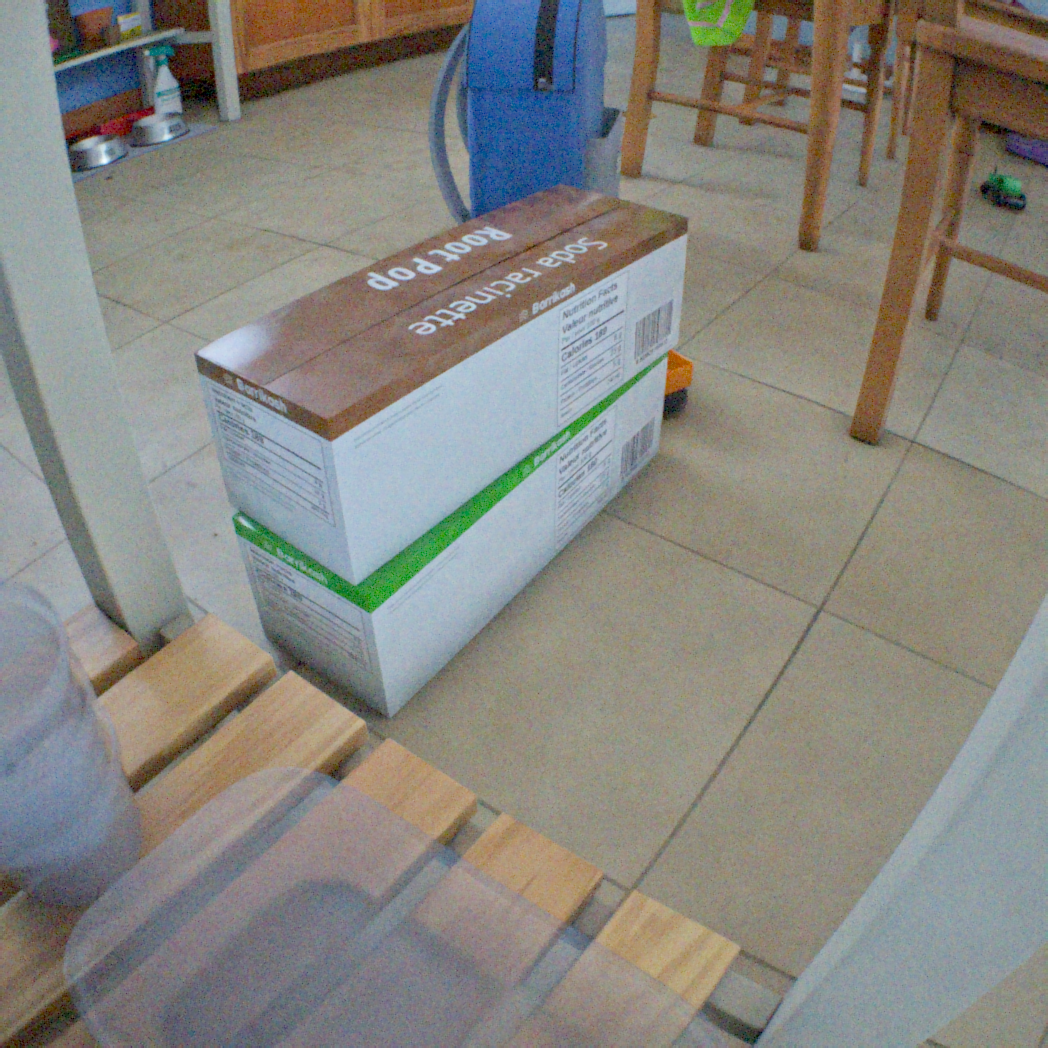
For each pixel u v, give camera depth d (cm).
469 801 42.9
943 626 66.8
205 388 54.3
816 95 112.0
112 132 207.8
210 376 53.0
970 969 19.7
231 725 46.4
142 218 149.3
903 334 79.5
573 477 72.0
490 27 98.3
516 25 97.7
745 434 88.7
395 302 57.2
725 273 120.6
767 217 140.3
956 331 108.9
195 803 42.3
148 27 211.7
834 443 87.4
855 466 84.3
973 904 18.4
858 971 23.1
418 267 61.7
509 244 64.8
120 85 223.7
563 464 69.5
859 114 217.1
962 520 77.4
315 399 48.0
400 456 52.8
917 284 77.2
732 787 56.3
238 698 49.3
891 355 81.3
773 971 45.3
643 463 84.0
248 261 127.6
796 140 185.3
